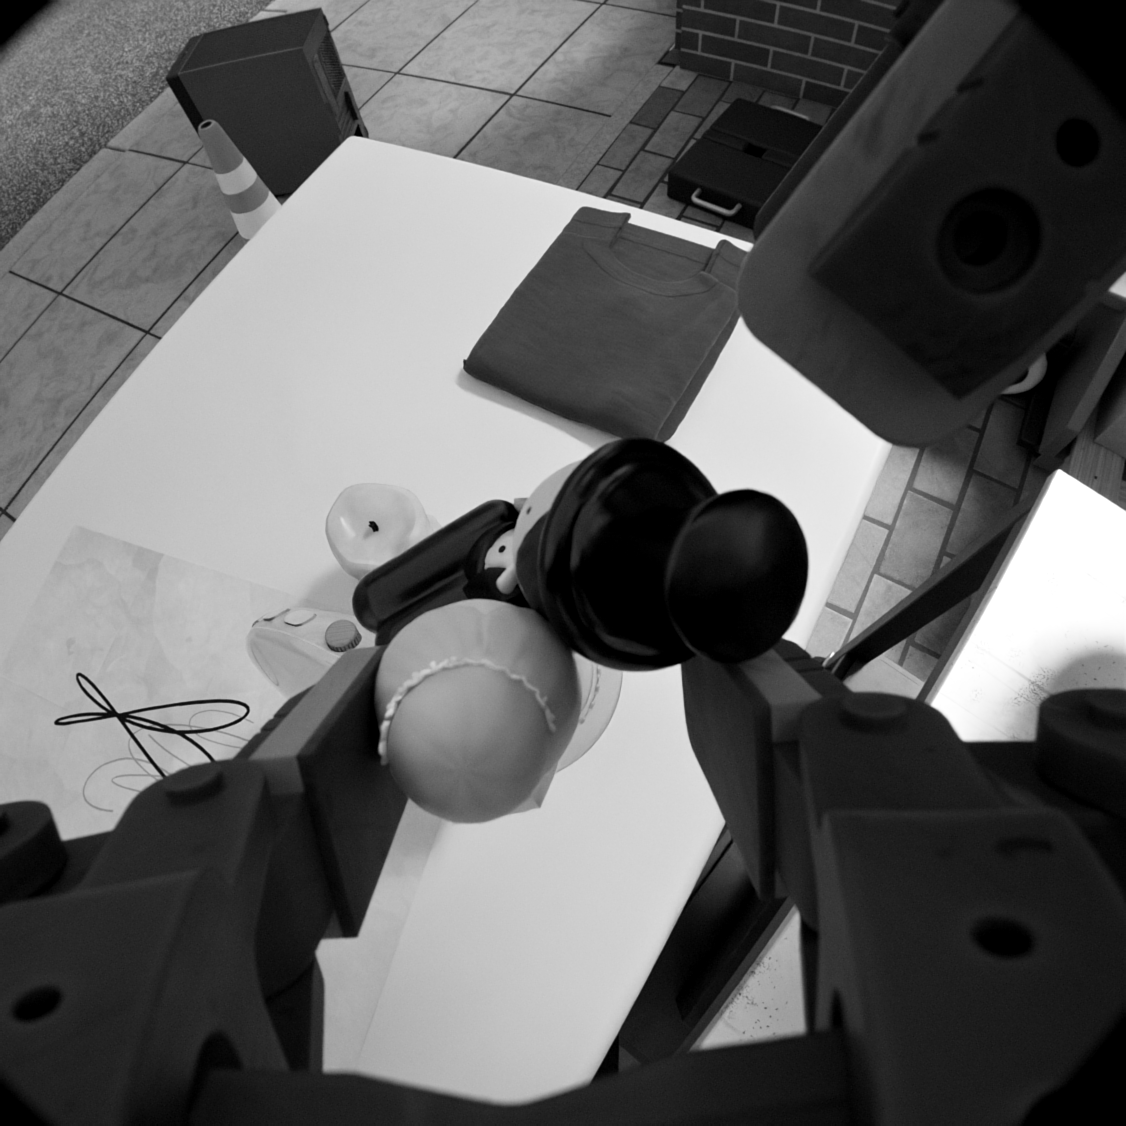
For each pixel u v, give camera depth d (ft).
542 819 1.396
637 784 1.399
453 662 0.240
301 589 1.671
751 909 2.598
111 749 1.571
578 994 1.261
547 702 0.246
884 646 2.818
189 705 1.590
